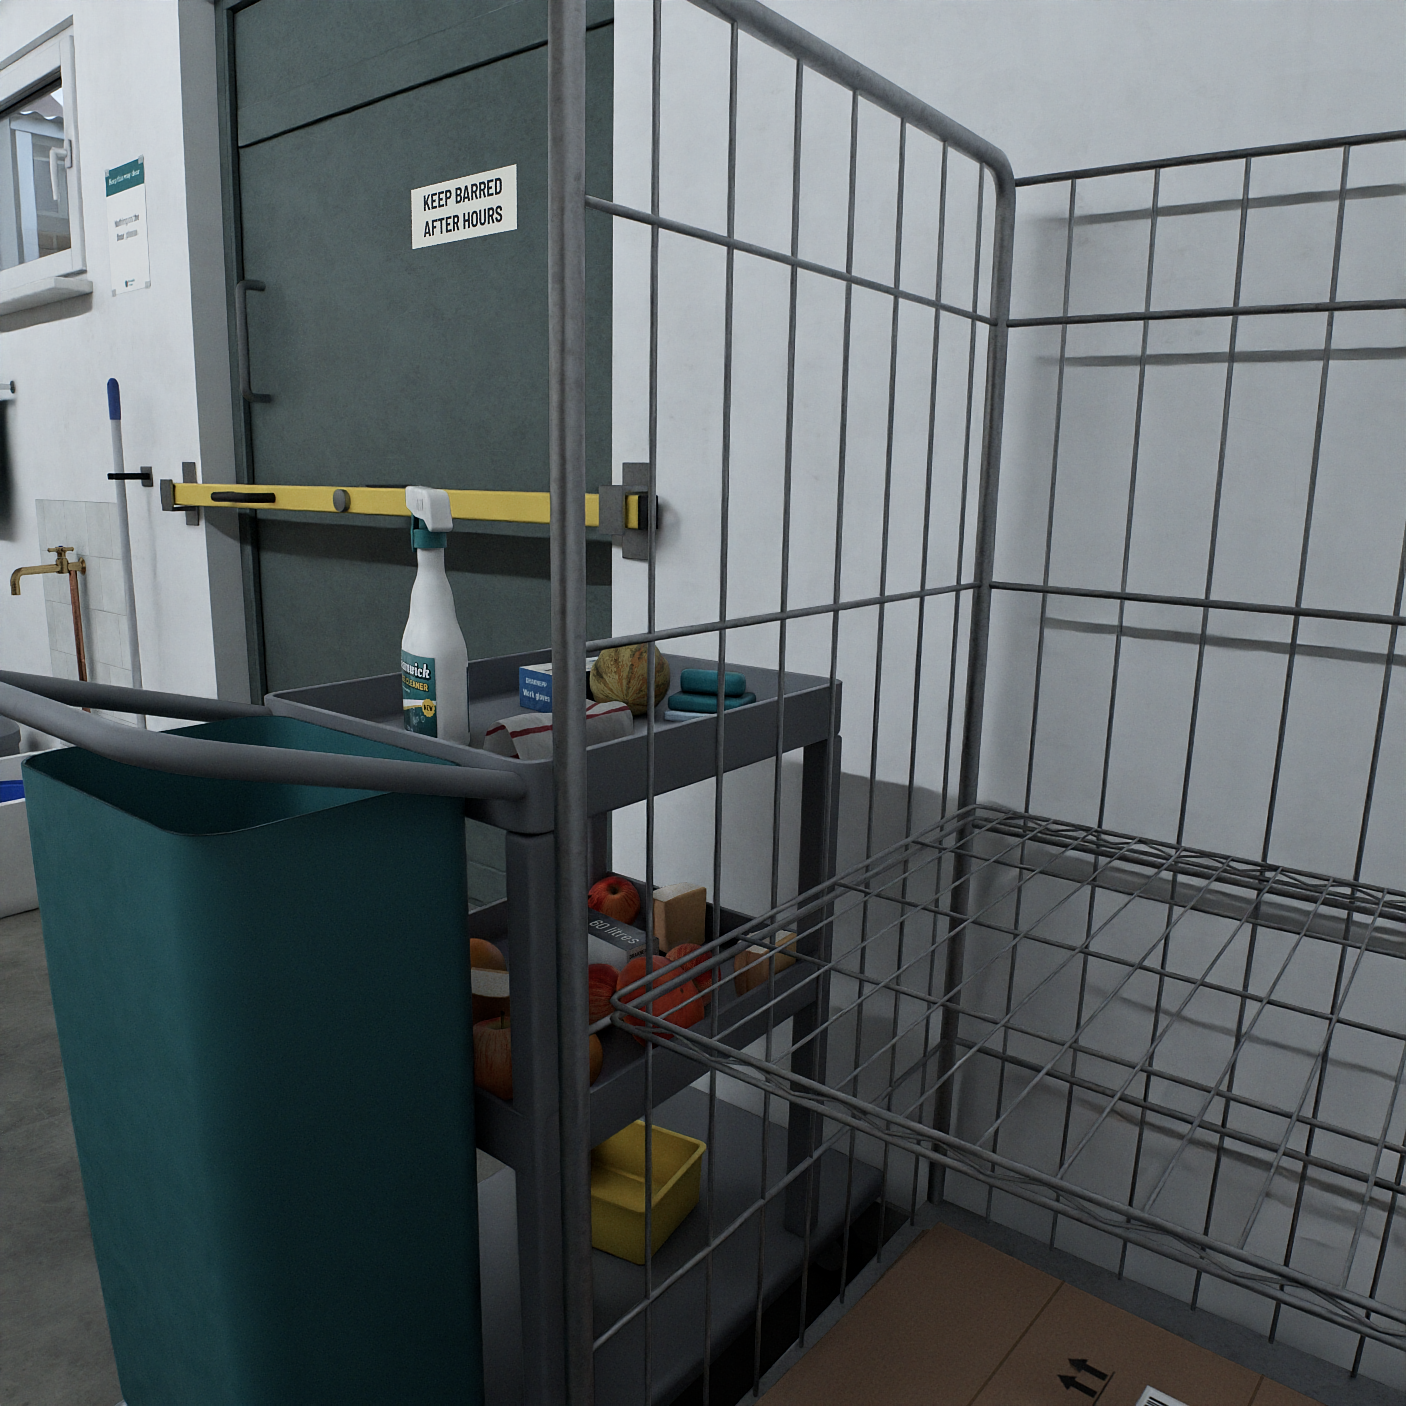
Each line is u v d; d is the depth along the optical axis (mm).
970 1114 1492
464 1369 987
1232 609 1123
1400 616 1029
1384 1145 644
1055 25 1193
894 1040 761
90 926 840
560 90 669
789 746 1186
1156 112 1145
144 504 2705
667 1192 1359
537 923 915
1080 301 1229
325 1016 808
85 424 2853
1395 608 1030
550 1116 962
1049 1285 1269
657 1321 1256
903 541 1419
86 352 2788
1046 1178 609
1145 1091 1263
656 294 770
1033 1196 616
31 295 2746
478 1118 1003
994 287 1216
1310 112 1055
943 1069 1422
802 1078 711
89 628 3016
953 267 1316
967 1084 1487
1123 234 1188
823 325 1440
